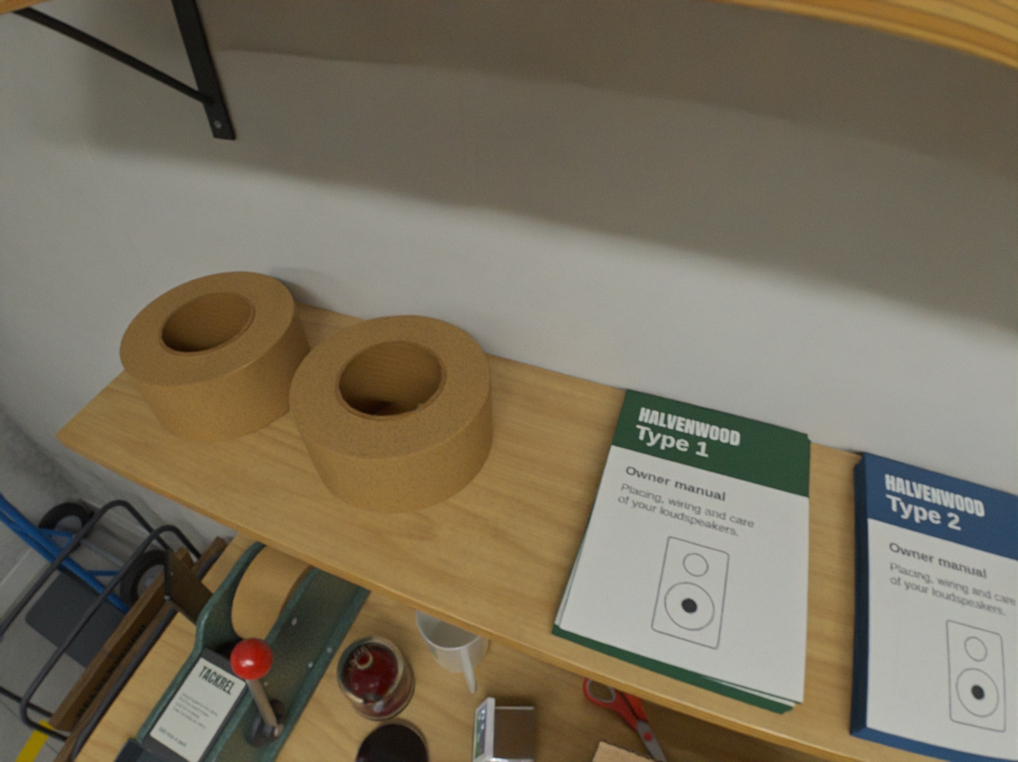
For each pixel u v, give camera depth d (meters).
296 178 0.469
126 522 1.799
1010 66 0.074
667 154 0.342
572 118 0.349
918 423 0.404
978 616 0.325
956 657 0.308
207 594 0.786
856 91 0.277
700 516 0.383
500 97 0.356
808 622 0.350
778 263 0.363
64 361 1.005
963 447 0.401
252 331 0.445
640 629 0.330
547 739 0.695
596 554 0.364
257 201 0.506
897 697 0.295
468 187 0.413
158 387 0.405
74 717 1.167
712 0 0.087
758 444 0.425
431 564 0.381
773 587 0.346
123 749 0.608
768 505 0.388
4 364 1.204
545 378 0.504
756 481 0.402
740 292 0.389
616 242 0.399
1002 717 0.279
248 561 0.691
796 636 0.324
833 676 0.326
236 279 0.495
